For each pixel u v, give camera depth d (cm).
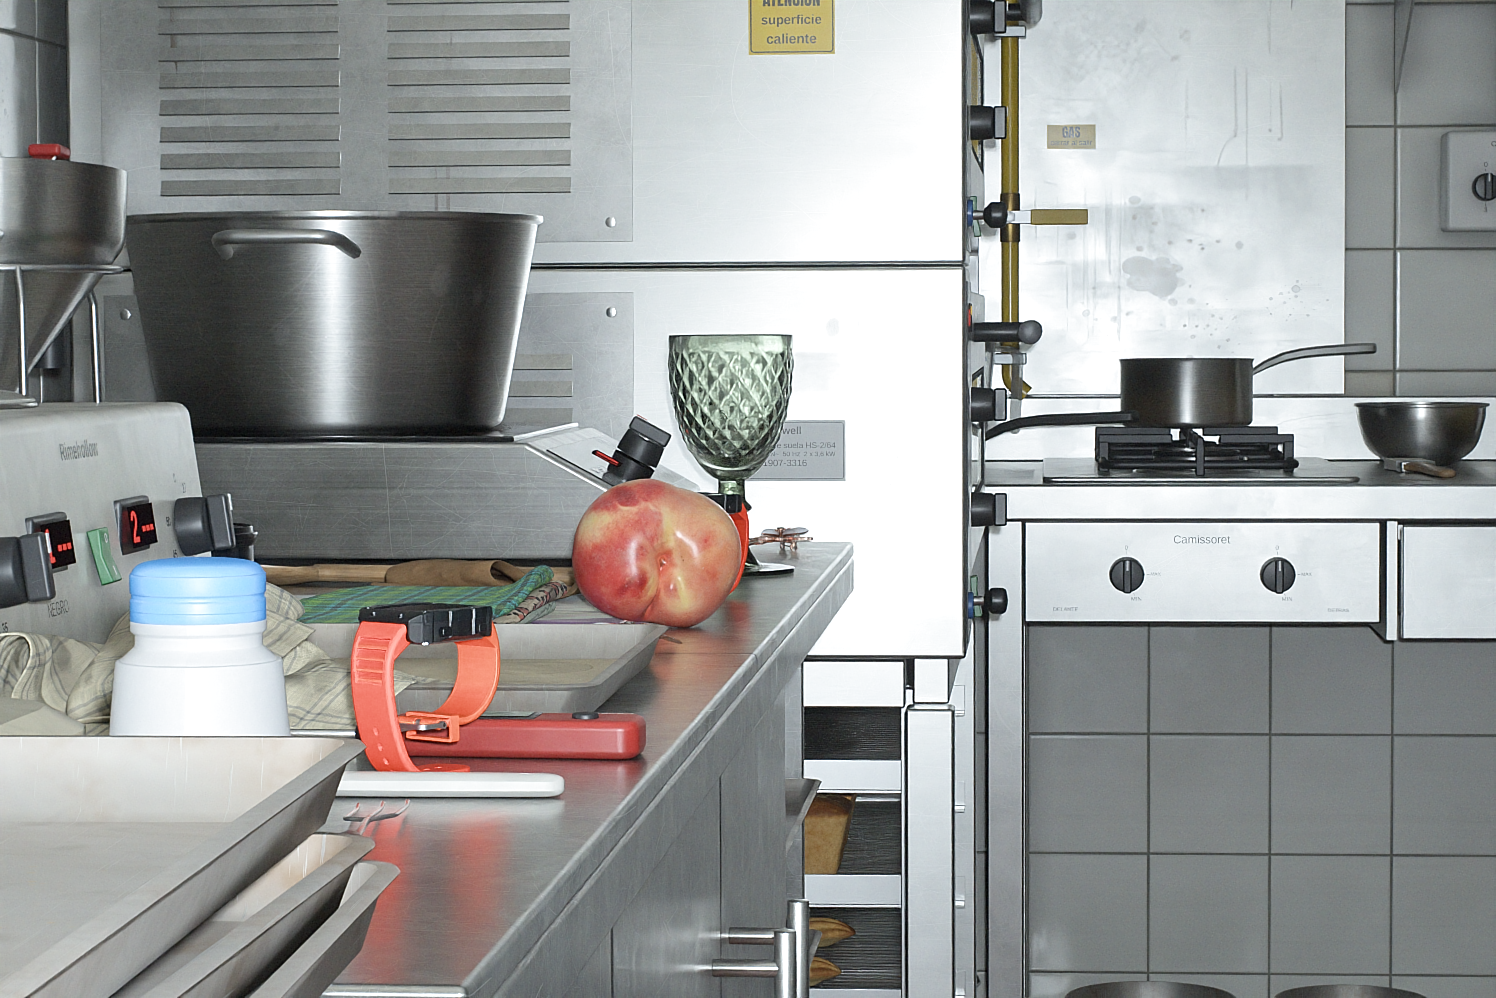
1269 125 423.4
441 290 242.3
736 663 178.2
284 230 233.9
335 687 149.5
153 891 59.0
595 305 281.2
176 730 95.5
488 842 117.5
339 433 242.8
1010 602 372.5
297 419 241.3
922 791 281.2
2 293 207.6
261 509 237.3
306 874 78.5
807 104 279.1
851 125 278.8
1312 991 422.0
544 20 280.1
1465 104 422.0
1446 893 427.3
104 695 142.0
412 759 139.8
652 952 152.5
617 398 281.5
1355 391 424.9
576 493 235.4
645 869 132.6
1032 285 426.8
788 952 178.9
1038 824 431.1
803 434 280.4
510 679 167.4
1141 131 424.7
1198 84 423.8
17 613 147.9
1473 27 421.4
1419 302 423.7
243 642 96.8
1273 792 428.4
